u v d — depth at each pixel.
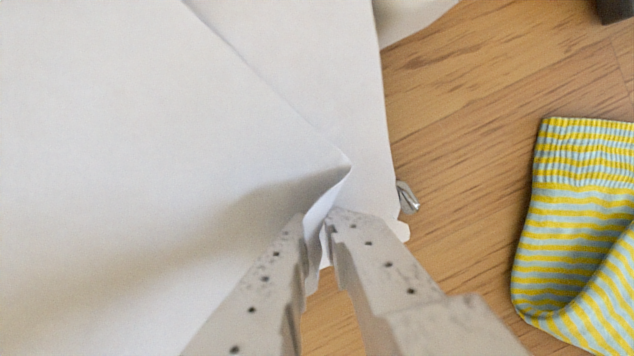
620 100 0.133
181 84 0.065
